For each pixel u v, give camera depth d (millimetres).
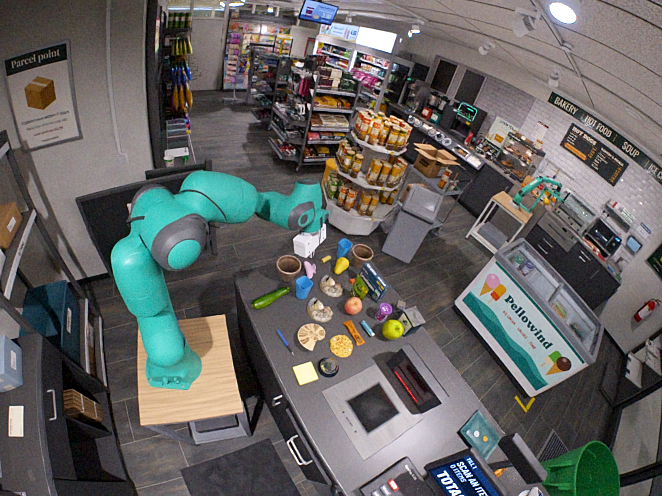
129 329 1654
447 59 4397
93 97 1015
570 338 1572
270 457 1346
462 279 3027
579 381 2215
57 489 367
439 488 633
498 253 2072
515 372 2042
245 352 1625
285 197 785
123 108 1179
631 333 2554
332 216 3073
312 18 3296
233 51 4774
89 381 1051
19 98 686
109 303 1730
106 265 1653
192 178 467
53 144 999
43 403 550
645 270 2342
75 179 1242
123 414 1223
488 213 3816
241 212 557
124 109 1187
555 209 3121
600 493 789
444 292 2795
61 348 899
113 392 1293
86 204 1290
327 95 3508
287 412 997
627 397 1784
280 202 770
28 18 453
